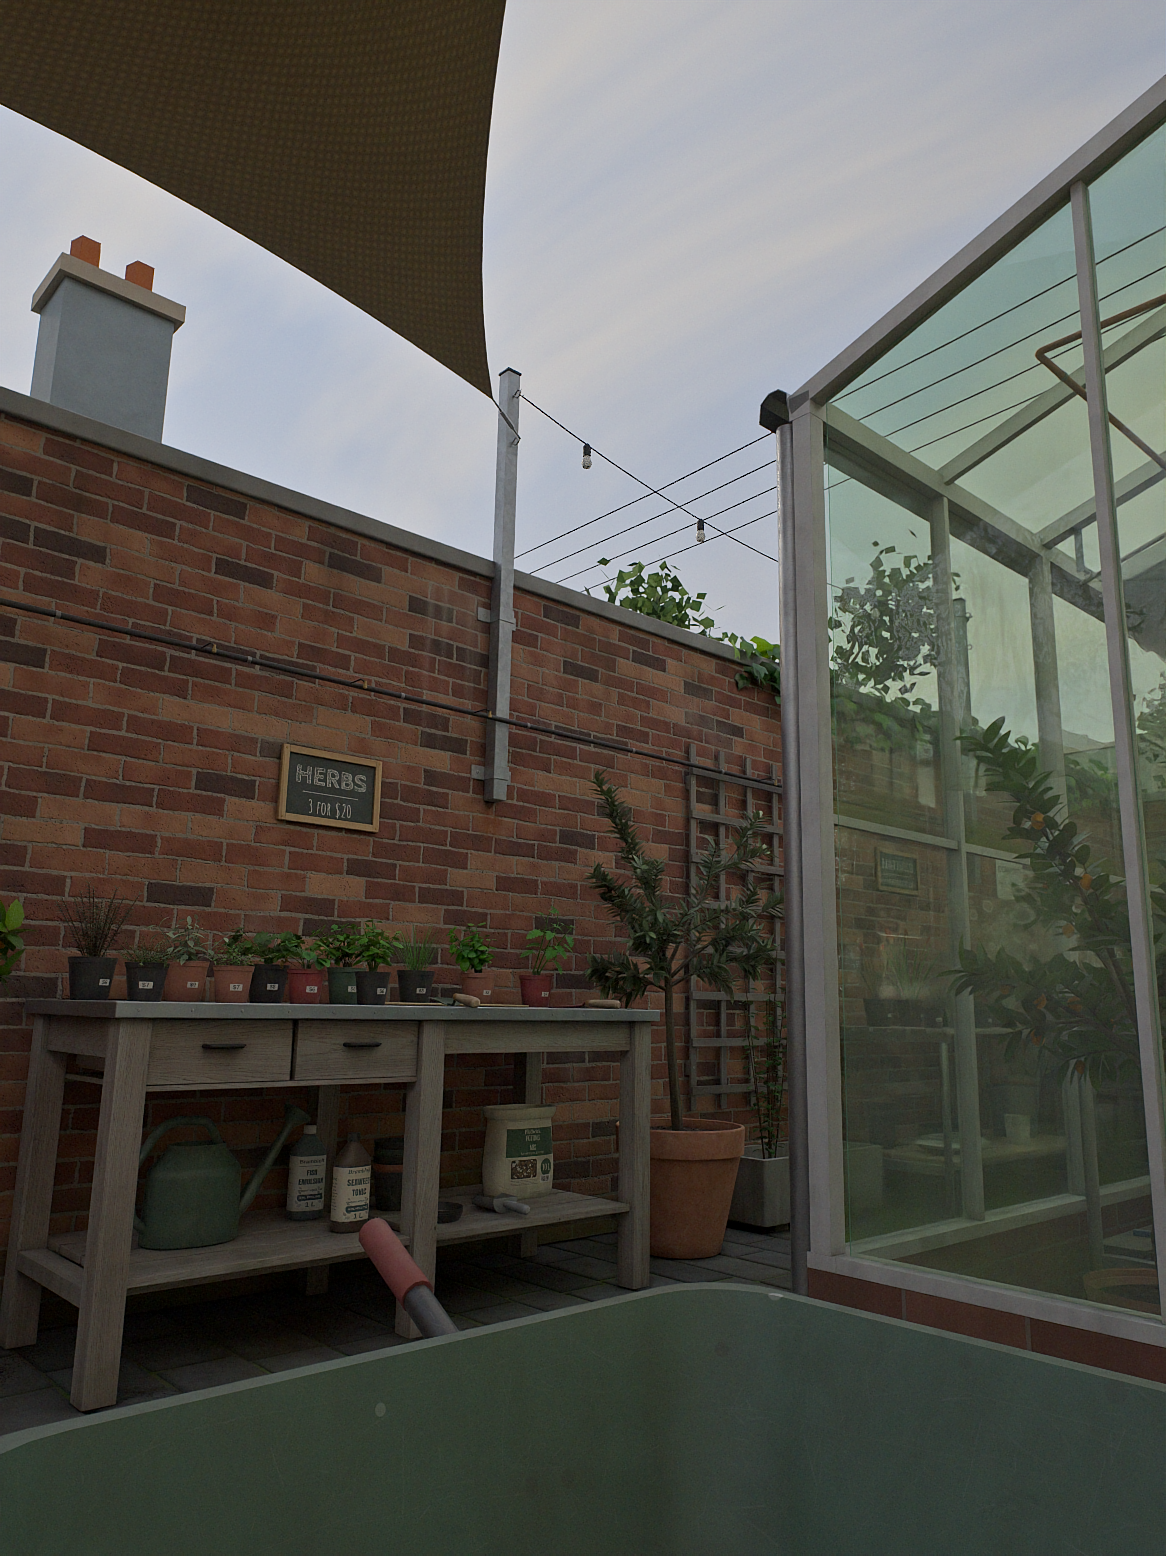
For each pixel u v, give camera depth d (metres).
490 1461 0.740
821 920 2.313
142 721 3.167
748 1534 0.811
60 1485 0.577
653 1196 3.720
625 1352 0.849
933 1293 2.010
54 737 2.996
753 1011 4.779
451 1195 3.431
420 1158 2.847
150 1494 0.603
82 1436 0.593
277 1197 3.246
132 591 3.199
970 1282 1.989
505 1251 3.888
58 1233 2.836
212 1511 0.619
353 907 3.551
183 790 3.221
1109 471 2.031
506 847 4.014
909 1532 0.745
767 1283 3.403
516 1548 0.727
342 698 3.630
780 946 5.023
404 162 2.867
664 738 4.680
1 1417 2.201
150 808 3.148
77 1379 2.269
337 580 3.679
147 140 2.790
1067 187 2.159
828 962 2.304
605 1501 0.785
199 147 2.807
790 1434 0.833
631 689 4.582
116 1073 2.367
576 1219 3.272
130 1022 2.401
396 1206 3.157
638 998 4.365
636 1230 3.321
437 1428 0.725
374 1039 2.829
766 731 5.173
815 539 2.490
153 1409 0.623
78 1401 2.249
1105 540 1.999
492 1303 3.113
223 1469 0.632
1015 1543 0.700
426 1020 2.917
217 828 3.276
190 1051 2.504
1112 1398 0.701
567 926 3.781
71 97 2.662
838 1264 2.163
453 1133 3.692
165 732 3.208
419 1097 2.878
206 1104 3.141
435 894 3.774
